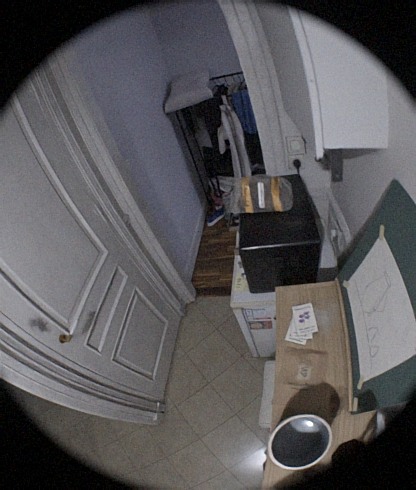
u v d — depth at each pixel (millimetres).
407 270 313
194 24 1616
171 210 2009
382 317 369
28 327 615
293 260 751
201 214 2759
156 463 1043
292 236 719
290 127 862
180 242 2136
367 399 318
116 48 1119
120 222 1279
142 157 1578
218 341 1719
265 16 399
